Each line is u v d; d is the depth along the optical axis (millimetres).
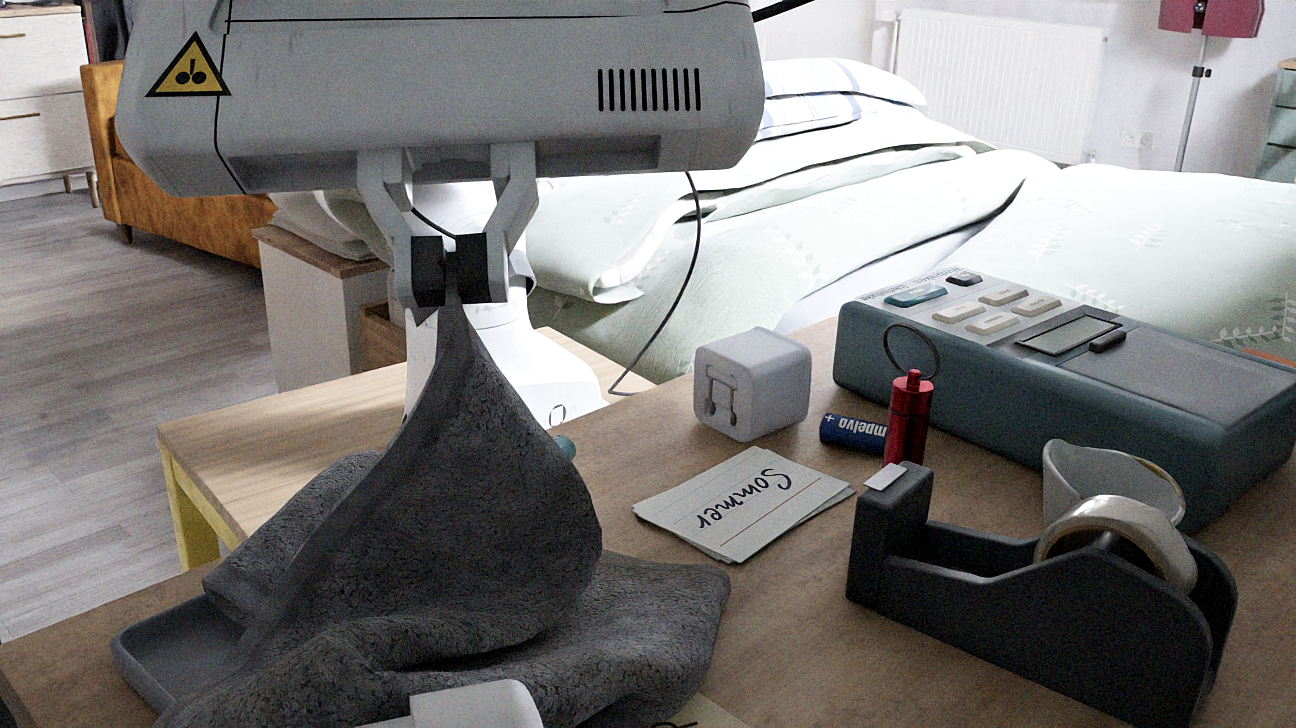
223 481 980
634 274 1644
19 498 2341
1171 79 4571
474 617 347
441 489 351
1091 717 361
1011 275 1426
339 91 332
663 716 349
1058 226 1534
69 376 2926
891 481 410
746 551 444
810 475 504
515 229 340
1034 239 1509
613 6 348
